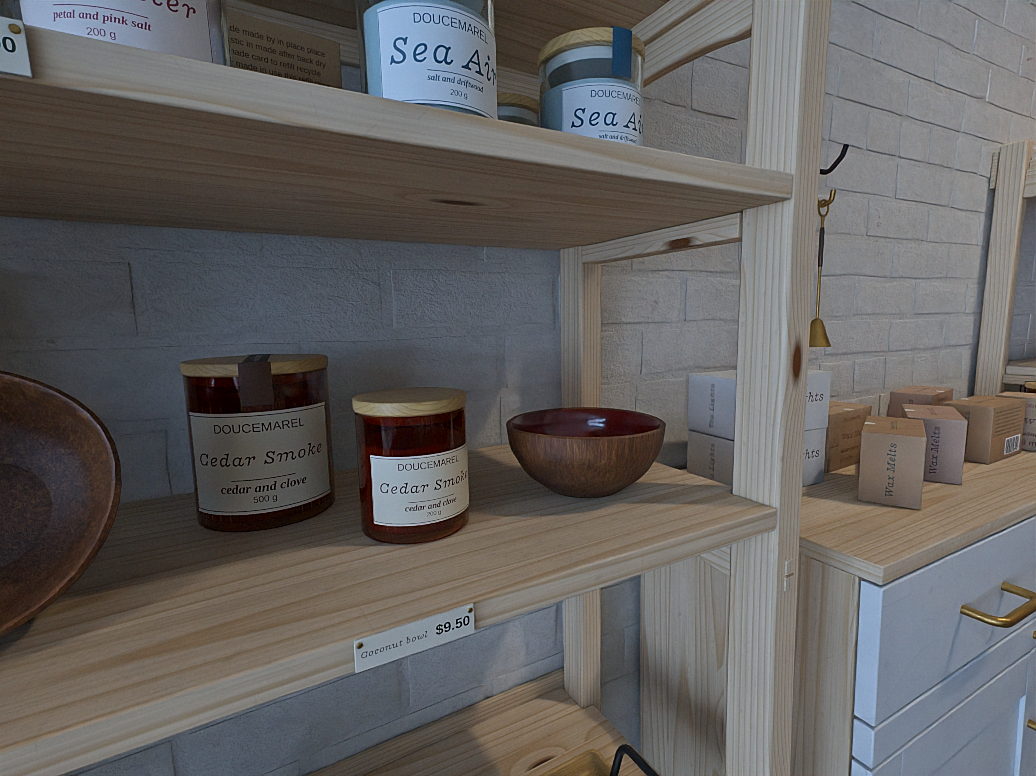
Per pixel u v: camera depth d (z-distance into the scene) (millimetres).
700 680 678
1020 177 1128
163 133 226
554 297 656
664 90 705
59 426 291
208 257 472
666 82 705
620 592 762
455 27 276
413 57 273
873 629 489
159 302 457
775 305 396
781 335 394
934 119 1037
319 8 466
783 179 371
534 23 494
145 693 219
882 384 1056
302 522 397
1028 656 674
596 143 291
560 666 721
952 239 1124
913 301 1079
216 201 352
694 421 692
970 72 1081
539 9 472
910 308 1077
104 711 210
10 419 288
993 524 583
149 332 457
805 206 385
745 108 784
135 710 212
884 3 917
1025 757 702
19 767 196
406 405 338
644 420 474
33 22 223
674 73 710
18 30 174
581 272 604
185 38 238
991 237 1175
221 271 477
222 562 334
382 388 559
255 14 461
